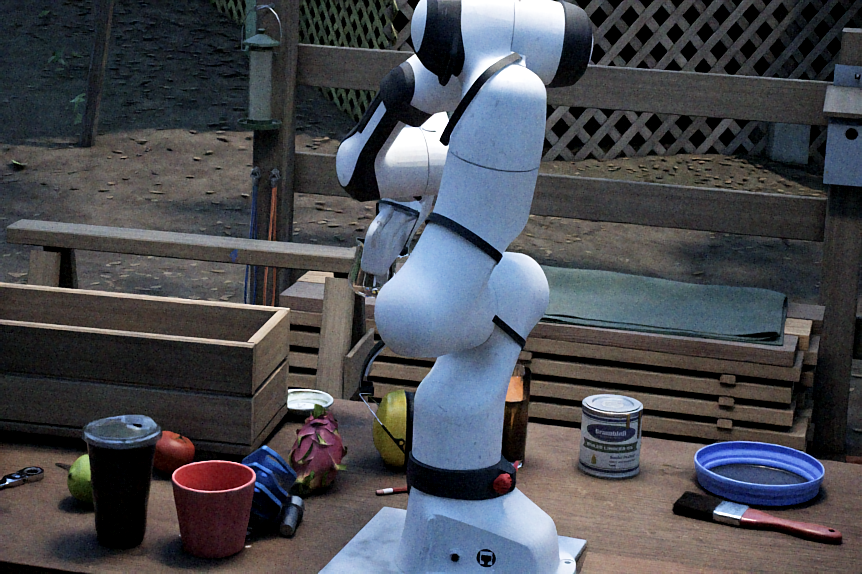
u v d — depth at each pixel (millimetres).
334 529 2472
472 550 2281
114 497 2363
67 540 2406
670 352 4603
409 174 2567
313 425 2615
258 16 5387
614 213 5320
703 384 4597
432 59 2217
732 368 4571
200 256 4138
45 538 2410
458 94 2407
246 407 2665
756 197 5204
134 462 2354
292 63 5437
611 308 4829
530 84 2171
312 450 2588
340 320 4063
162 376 2682
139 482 2368
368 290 2801
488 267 2209
